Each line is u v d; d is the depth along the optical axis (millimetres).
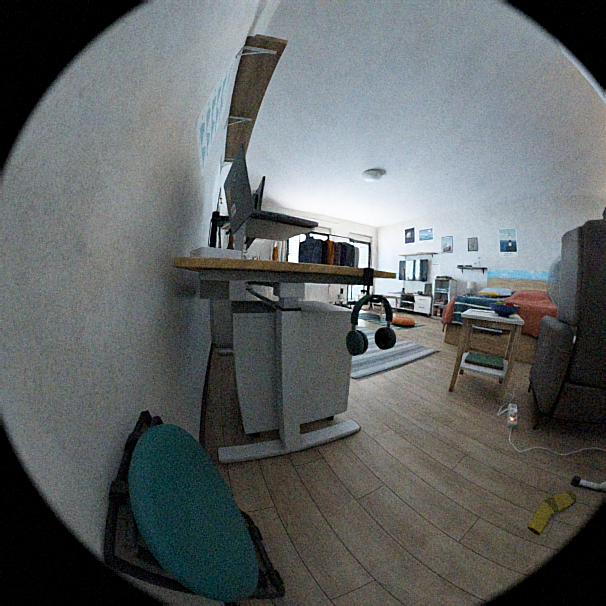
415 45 530
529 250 2311
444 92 953
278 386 640
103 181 106
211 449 572
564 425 368
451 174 2409
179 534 58
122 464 92
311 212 5146
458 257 3793
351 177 3112
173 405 387
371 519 333
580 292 364
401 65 790
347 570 153
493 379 1145
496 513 193
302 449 657
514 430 555
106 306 157
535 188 1749
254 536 233
